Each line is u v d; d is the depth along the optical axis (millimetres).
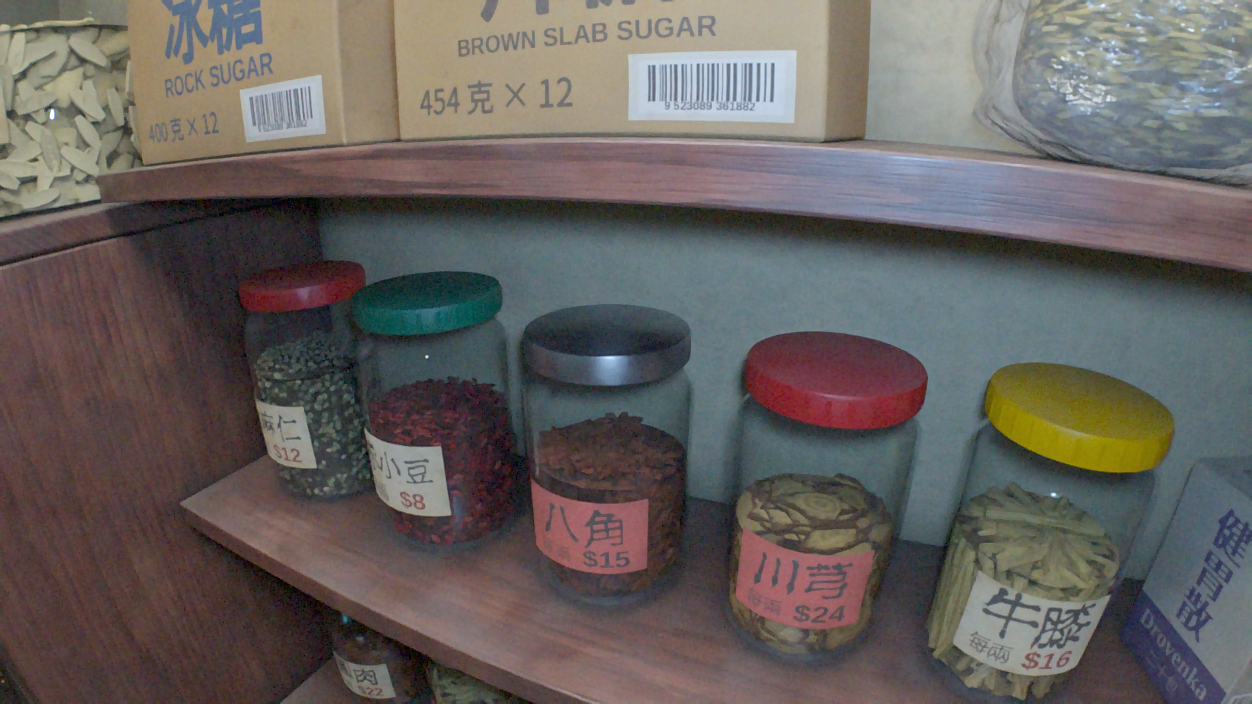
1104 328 332
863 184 175
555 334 351
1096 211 148
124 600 427
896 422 276
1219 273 289
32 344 350
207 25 308
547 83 240
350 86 293
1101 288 326
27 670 347
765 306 427
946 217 168
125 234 408
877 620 356
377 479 424
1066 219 152
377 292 406
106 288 397
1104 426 231
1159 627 279
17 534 345
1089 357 341
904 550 419
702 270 438
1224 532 241
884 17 333
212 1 300
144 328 431
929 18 322
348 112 296
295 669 609
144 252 422
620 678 325
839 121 226
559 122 243
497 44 244
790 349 325
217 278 488
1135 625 300
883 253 381
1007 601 262
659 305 462
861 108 290
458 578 404
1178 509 278
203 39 312
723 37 204
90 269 383
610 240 461
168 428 460
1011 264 347
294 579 409
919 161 166
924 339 386
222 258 489
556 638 354
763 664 330
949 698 293
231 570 529
